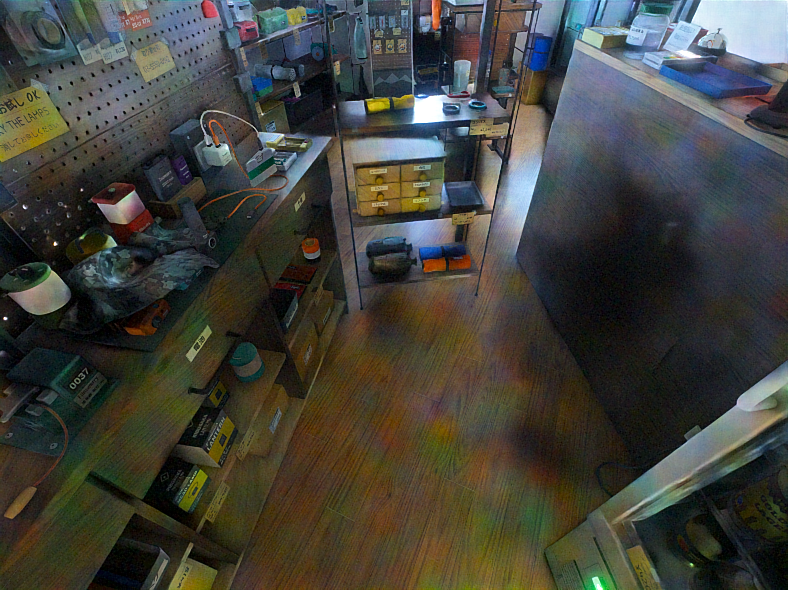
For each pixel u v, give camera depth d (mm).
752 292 780
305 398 1280
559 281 1531
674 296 976
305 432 1286
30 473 449
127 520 557
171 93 865
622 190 1117
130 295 594
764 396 344
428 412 1333
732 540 503
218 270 702
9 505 425
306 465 1209
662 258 1000
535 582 992
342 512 1113
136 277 656
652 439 1116
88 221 715
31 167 610
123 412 509
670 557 636
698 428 944
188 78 910
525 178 2492
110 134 734
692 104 863
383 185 1305
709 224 857
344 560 1030
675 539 627
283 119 2442
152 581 681
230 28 1010
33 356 478
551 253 1568
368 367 1467
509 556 1033
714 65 960
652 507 615
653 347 1069
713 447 444
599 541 719
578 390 1388
